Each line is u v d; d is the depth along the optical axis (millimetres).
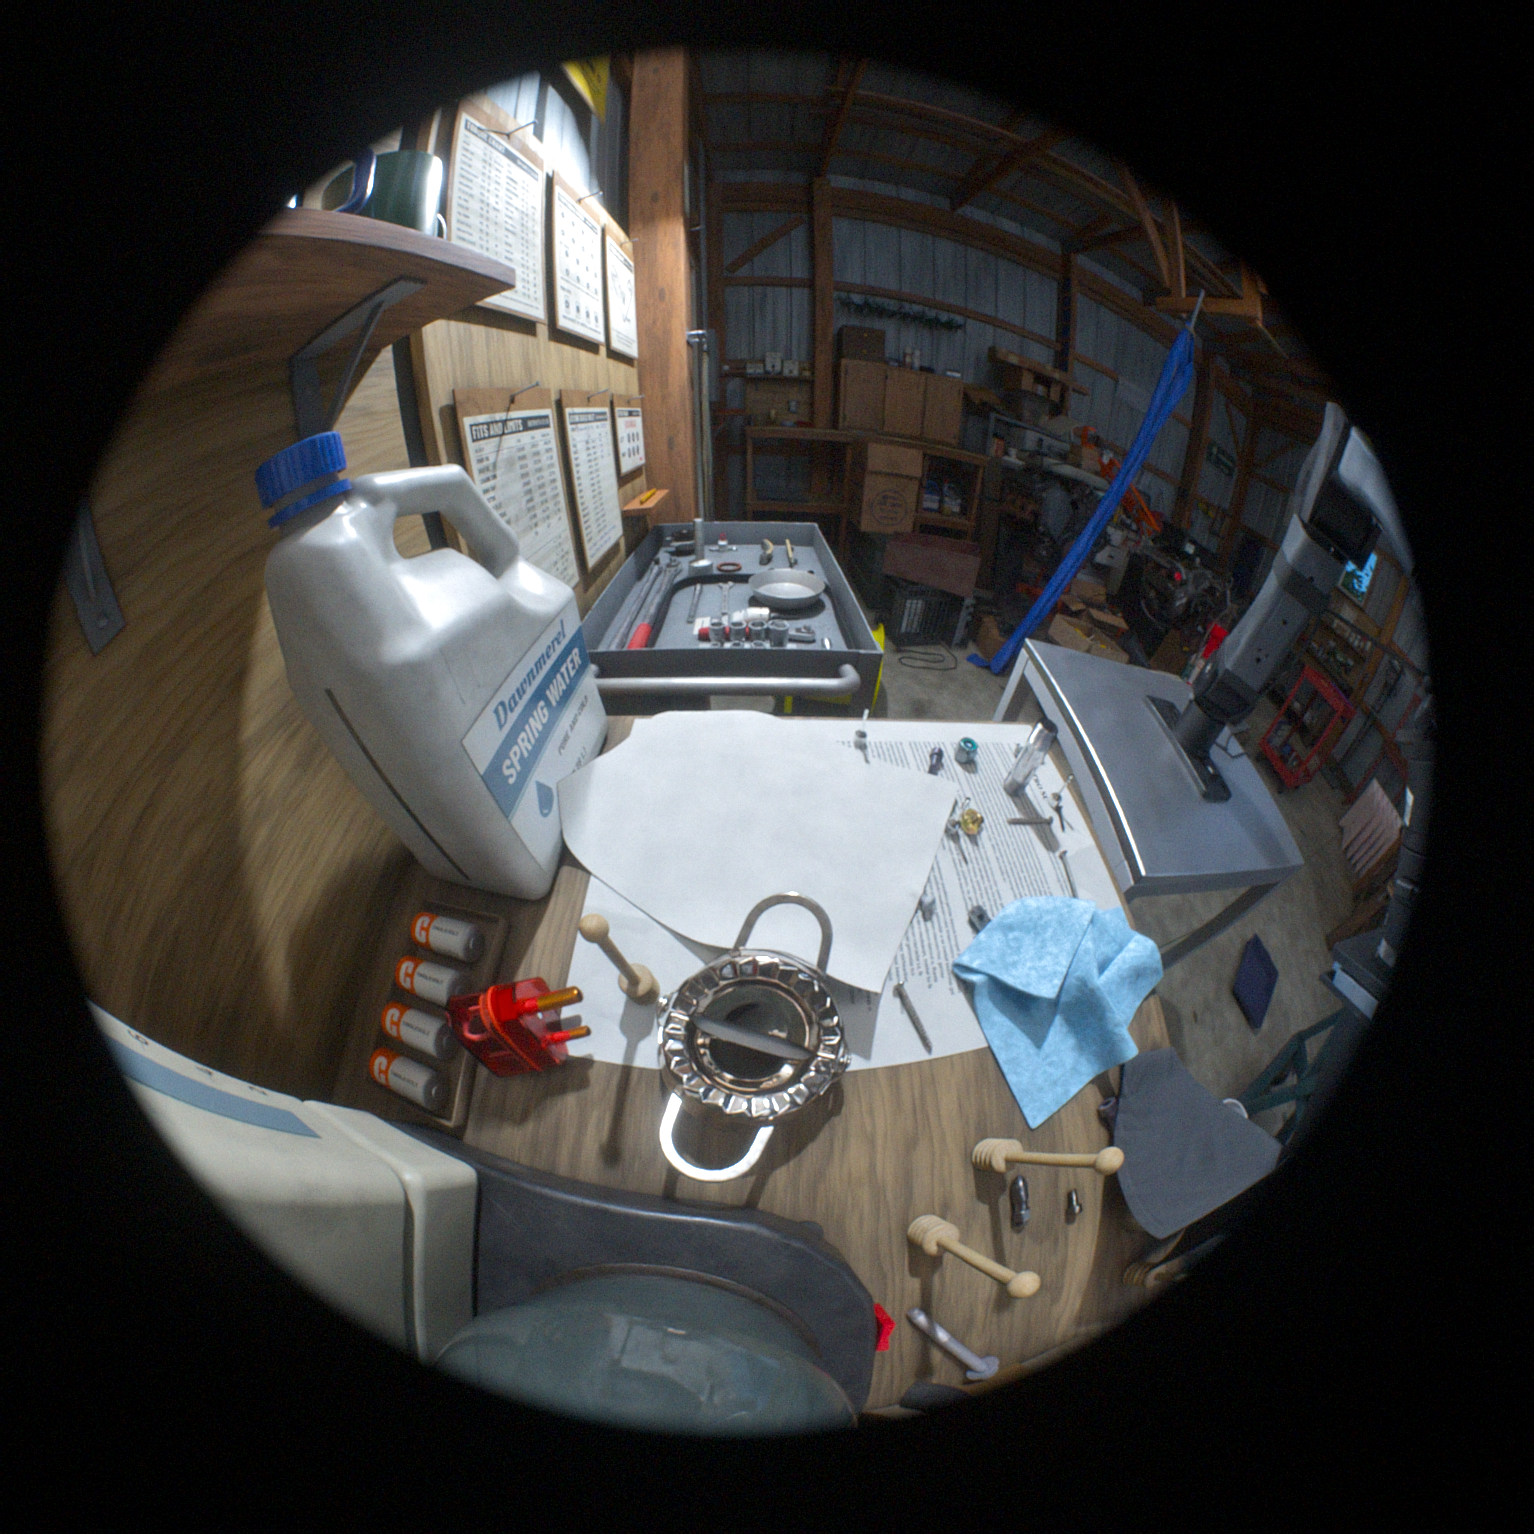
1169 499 2519
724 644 670
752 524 1057
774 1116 140
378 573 122
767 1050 193
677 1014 191
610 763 355
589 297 410
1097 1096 130
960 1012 198
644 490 983
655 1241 87
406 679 136
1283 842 201
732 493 3343
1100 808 315
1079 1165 65
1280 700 2003
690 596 844
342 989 172
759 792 333
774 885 273
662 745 374
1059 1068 153
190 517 58
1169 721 361
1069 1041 163
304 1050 117
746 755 363
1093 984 161
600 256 383
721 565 967
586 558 634
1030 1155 94
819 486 3111
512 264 213
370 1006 180
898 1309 57
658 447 934
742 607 799
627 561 836
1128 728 366
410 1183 60
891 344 2260
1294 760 1157
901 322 2094
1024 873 264
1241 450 1579
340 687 129
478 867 227
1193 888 234
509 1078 169
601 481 653
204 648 90
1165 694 423
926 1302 57
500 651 200
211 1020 58
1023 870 266
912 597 2017
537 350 353
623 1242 85
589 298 411
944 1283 65
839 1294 61
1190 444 1915
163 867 58
